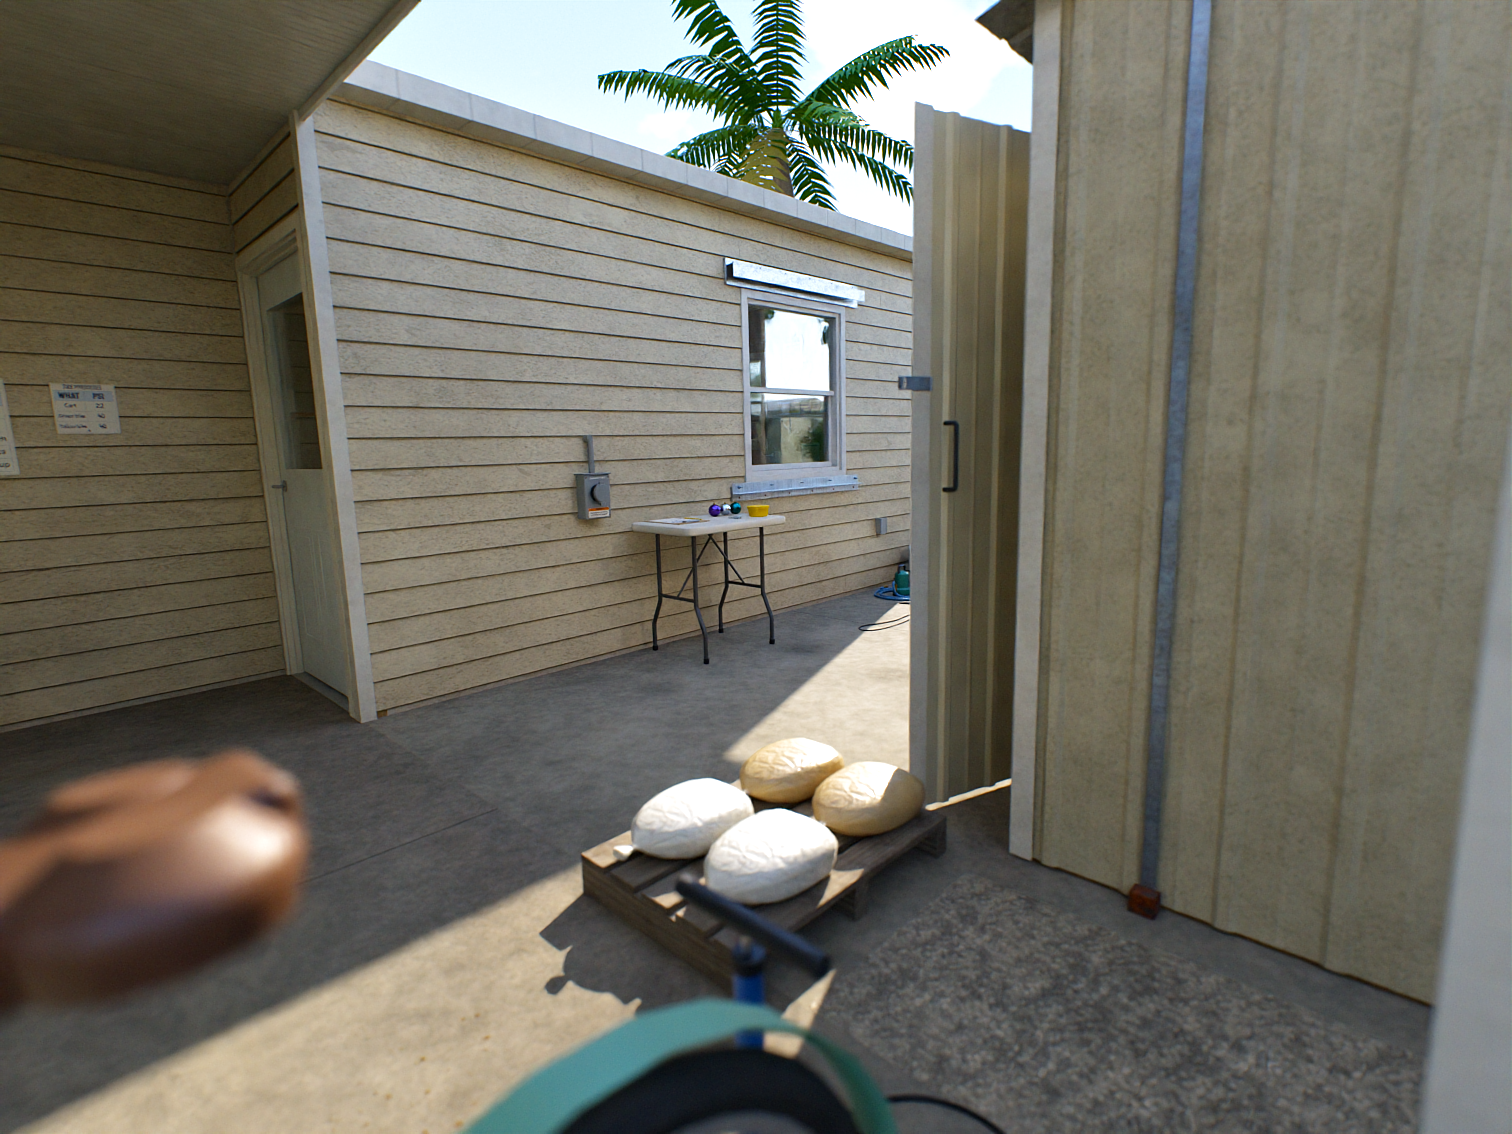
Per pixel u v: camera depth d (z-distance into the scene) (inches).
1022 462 75.55
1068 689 75.90
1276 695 63.49
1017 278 88.75
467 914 74.41
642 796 98.70
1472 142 51.38
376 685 130.11
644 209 160.45
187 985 65.38
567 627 156.32
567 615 156.28
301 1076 55.44
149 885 11.99
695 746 114.75
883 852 75.60
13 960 11.38
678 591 177.03
